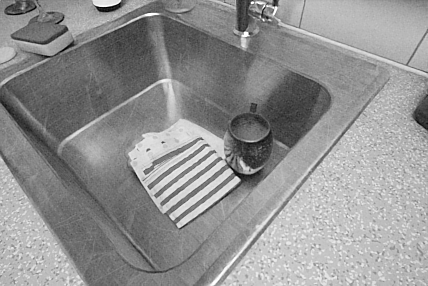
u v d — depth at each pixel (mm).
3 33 573
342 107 373
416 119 351
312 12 480
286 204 286
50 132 557
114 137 592
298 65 442
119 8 625
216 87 606
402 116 360
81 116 598
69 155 565
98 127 615
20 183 317
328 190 294
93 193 503
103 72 587
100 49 557
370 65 429
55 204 298
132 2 643
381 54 441
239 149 439
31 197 304
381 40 428
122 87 641
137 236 445
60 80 528
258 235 264
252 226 269
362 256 249
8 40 552
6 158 342
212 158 518
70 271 253
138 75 658
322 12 467
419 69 416
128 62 621
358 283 235
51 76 512
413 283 233
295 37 495
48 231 280
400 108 370
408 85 399
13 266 259
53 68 508
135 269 250
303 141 338
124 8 623
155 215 468
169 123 611
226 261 248
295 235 265
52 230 277
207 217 460
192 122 610
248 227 269
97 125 619
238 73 530
